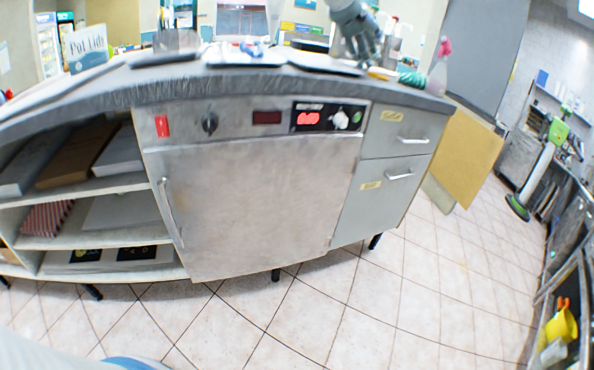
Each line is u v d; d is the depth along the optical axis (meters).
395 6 3.121
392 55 0.797
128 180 0.426
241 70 0.363
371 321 0.821
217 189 0.466
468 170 1.171
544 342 0.349
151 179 0.386
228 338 0.706
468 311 0.806
